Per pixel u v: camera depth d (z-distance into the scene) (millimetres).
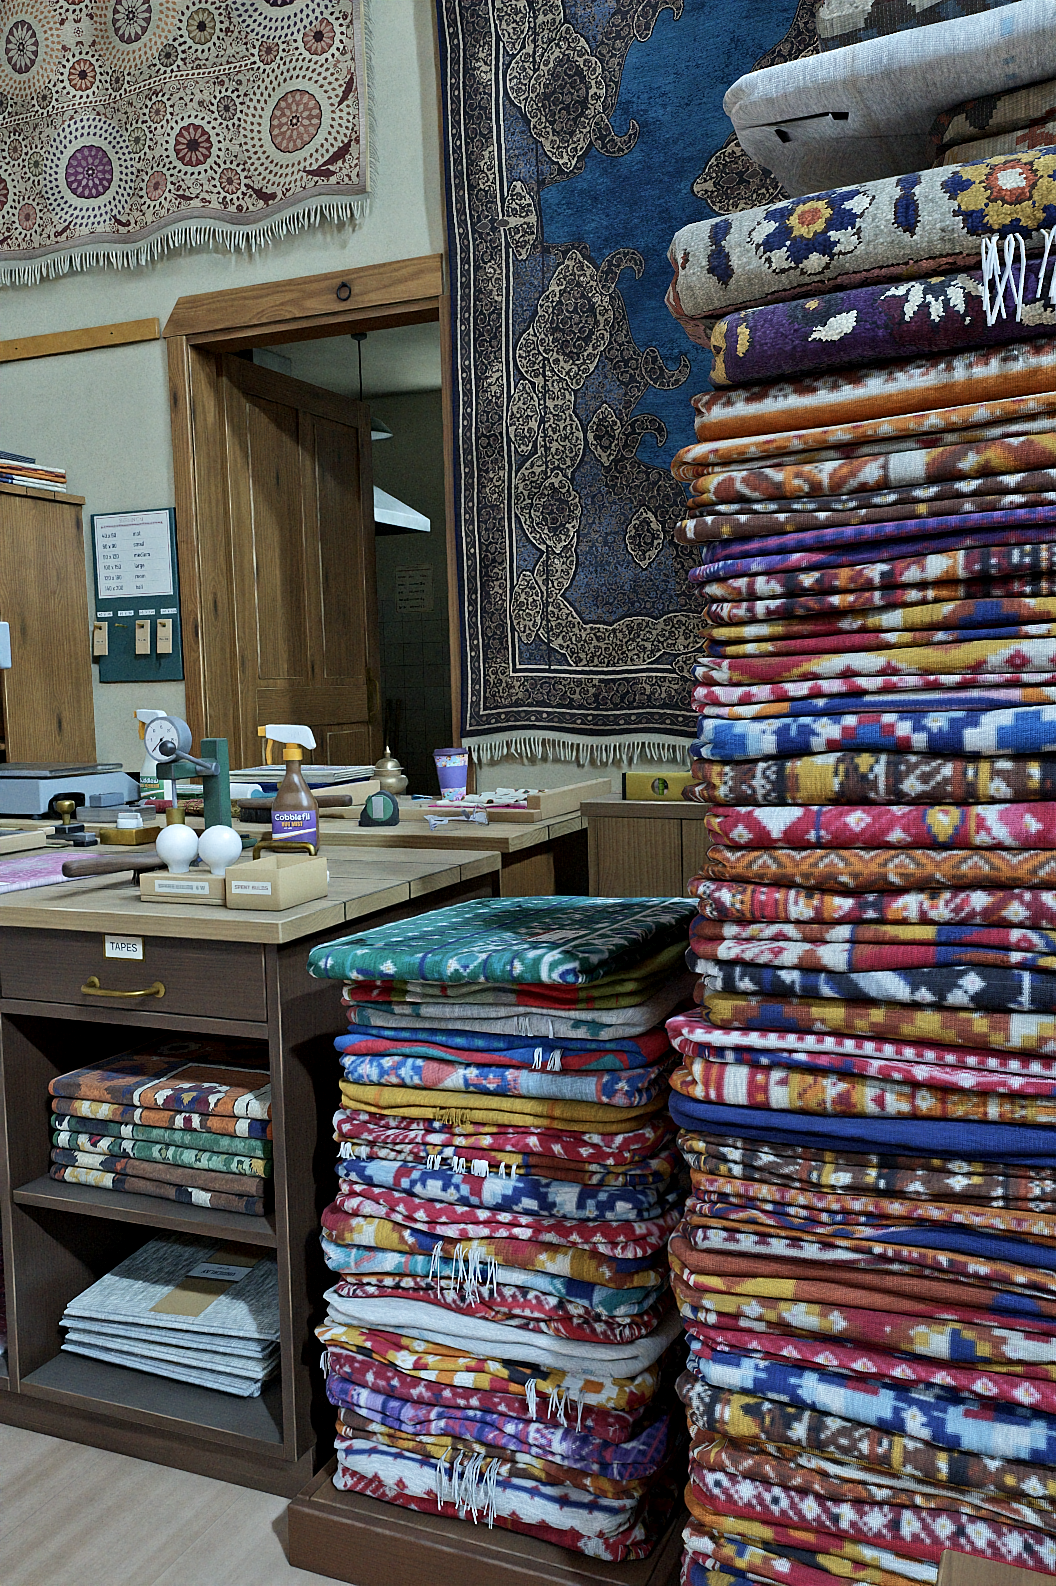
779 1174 1140
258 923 1635
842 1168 1122
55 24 4640
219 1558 1655
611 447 3982
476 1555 1526
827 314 1021
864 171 1246
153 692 4825
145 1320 1877
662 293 3879
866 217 994
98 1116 1846
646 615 3988
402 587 8821
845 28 1061
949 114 1086
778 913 1094
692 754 1138
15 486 4496
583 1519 1478
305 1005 1712
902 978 1050
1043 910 1010
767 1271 1157
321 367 7895
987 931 1033
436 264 4190
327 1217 1618
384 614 8897
